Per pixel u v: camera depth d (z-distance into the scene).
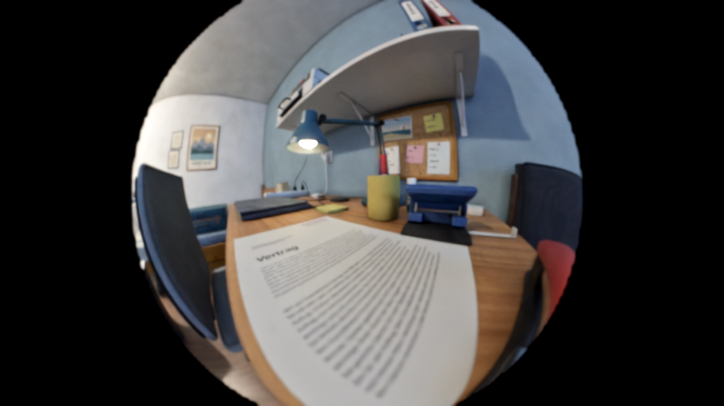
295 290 0.084
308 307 0.070
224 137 1.362
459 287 0.075
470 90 0.276
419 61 0.226
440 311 0.059
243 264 0.102
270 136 1.672
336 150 0.785
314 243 0.170
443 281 0.087
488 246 0.122
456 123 0.375
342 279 0.102
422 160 0.479
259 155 1.922
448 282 0.084
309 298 0.078
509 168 0.274
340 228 0.232
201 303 0.120
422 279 0.094
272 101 1.654
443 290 0.077
